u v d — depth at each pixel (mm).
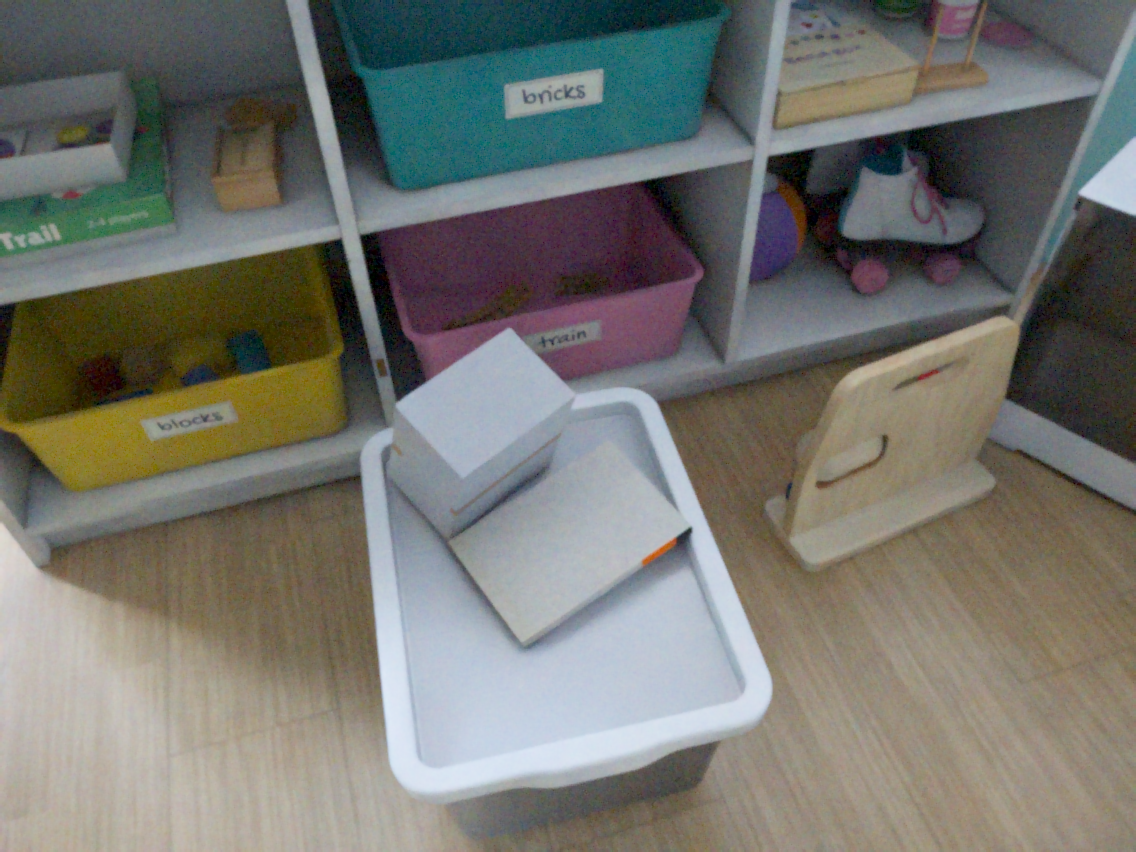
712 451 1337
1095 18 1173
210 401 1151
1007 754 1020
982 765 1013
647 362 1355
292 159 1096
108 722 1071
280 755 1040
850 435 1090
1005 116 1368
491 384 908
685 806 990
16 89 1037
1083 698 1063
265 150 1034
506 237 1450
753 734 1044
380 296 1475
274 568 1215
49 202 949
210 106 1191
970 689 1074
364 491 1003
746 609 1155
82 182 961
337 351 1163
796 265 1505
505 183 1049
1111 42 1159
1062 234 1103
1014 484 1282
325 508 1282
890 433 1129
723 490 1287
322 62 1215
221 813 996
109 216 954
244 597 1185
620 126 1058
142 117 1068
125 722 1071
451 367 908
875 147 1455
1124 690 1068
